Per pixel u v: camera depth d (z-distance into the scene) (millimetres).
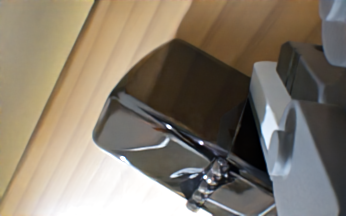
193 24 97
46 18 129
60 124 121
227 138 70
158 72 79
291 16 90
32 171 132
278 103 64
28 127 184
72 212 134
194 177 69
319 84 53
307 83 59
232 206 69
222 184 68
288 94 69
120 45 105
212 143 67
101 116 70
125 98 68
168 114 68
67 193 131
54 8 130
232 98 84
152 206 123
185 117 70
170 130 67
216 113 75
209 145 67
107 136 71
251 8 92
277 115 59
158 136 68
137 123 68
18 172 137
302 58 63
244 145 71
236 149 68
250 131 76
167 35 100
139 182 121
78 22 158
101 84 111
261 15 92
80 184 128
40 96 172
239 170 66
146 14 100
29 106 167
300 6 89
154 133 68
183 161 68
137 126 68
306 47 71
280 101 65
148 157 70
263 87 71
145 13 100
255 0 91
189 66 87
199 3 95
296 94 64
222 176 66
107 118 69
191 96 77
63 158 126
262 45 95
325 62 62
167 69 82
